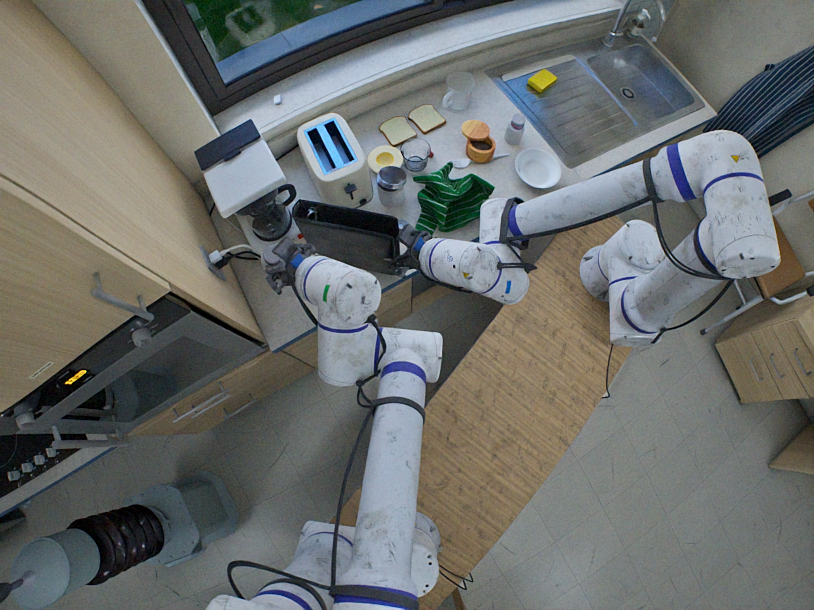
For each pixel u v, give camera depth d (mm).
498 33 1340
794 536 1818
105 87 738
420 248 1005
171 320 793
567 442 1266
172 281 725
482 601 1823
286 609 474
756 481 1900
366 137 1404
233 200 1007
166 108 952
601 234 1421
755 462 1926
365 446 2011
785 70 1307
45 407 745
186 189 1170
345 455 2002
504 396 1303
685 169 620
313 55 1263
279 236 1274
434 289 1774
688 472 1937
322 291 787
